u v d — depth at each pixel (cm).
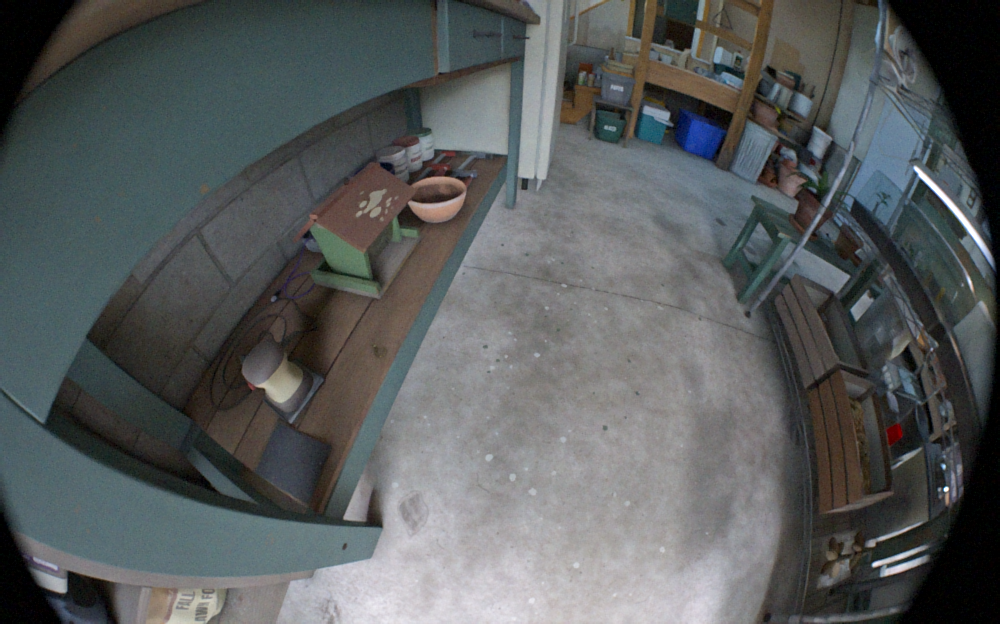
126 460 10.1
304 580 48.5
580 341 93.3
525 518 61.8
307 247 80.3
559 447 72.8
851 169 137.6
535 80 104.5
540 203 145.4
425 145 114.0
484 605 48.5
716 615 37.0
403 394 82.6
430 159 121.0
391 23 23.8
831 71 103.9
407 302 68.3
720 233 137.7
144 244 10.3
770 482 57.6
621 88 178.1
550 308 101.9
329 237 61.4
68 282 5.3
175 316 48.7
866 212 35.9
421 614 46.6
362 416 51.8
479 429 76.4
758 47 109.3
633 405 79.0
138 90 5.7
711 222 144.5
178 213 12.2
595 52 254.4
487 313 100.7
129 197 8.3
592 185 161.2
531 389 83.4
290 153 72.3
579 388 83.2
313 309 67.4
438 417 78.5
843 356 58.0
